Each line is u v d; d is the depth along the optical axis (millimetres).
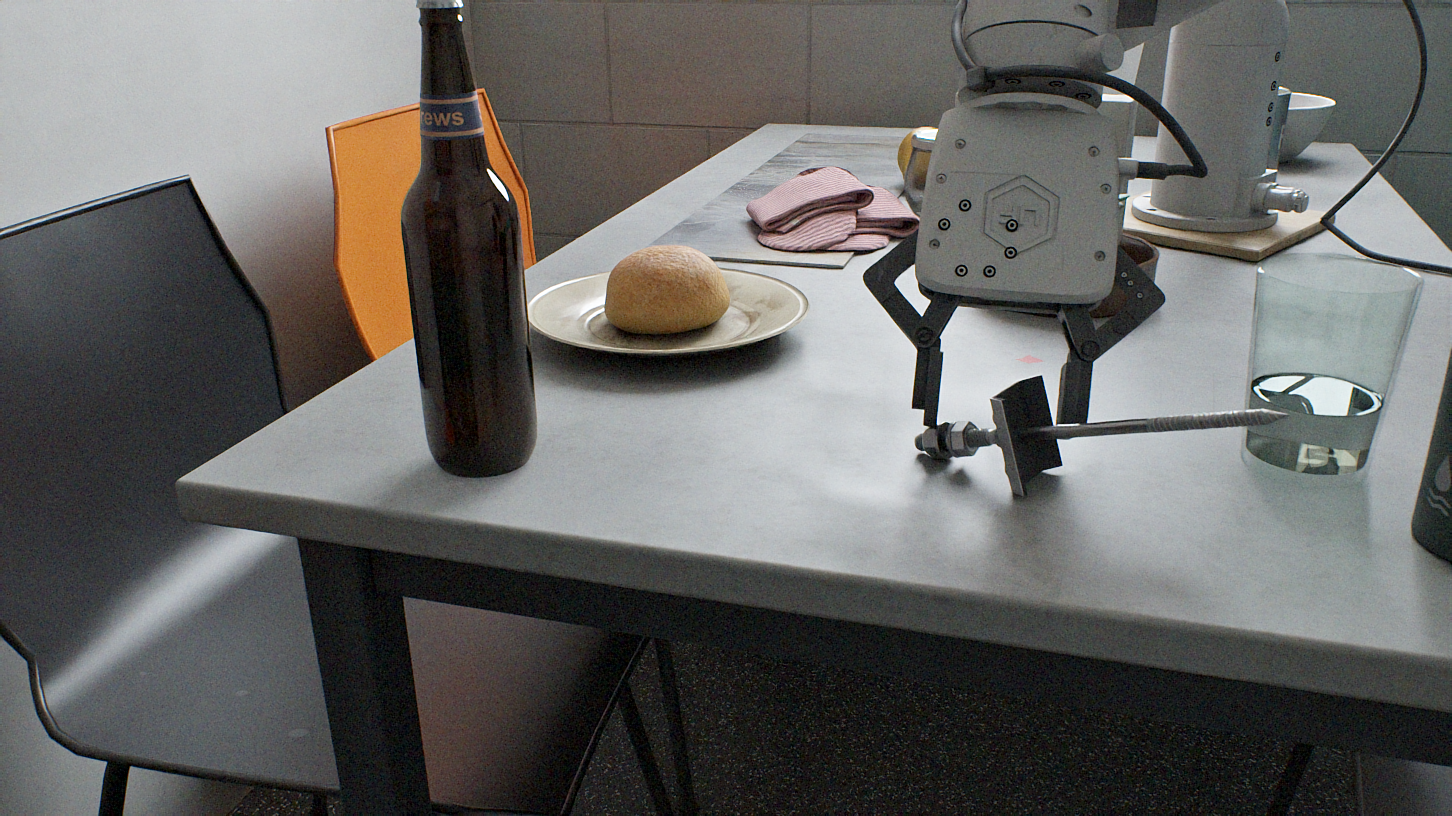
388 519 607
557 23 1817
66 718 888
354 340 1647
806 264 1008
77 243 1012
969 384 754
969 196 620
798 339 838
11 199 1105
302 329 1535
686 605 634
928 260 622
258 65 1406
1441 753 540
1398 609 507
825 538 572
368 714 721
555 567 587
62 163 1155
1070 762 1555
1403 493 607
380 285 1455
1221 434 677
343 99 1568
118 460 1043
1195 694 565
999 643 530
